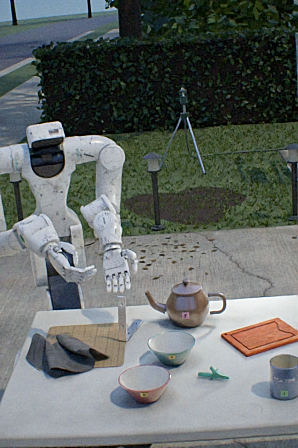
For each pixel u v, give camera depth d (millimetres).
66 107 9292
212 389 1849
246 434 1686
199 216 5682
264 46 8959
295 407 1729
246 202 5950
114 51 9037
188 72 9100
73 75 9152
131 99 9196
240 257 4761
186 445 2815
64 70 9130
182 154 7757
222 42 8953
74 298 2678
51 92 9231
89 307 4187
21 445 1716
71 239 2650
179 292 2176
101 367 2007
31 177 2514
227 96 9167
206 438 1693
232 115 9266
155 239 5245
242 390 1830
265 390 1819
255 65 9043
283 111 9181
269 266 4566
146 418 1743
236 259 4732
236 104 9198
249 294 4179
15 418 1782
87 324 2279
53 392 1895
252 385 1849
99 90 9142
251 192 6217
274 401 1765
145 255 4940
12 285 4606
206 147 8061
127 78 9147
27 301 4339
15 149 2480
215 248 4964
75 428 1722
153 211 5912
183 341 2036
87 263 4885
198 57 9011
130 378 1857
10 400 1868
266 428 1679
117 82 9145
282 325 2142
